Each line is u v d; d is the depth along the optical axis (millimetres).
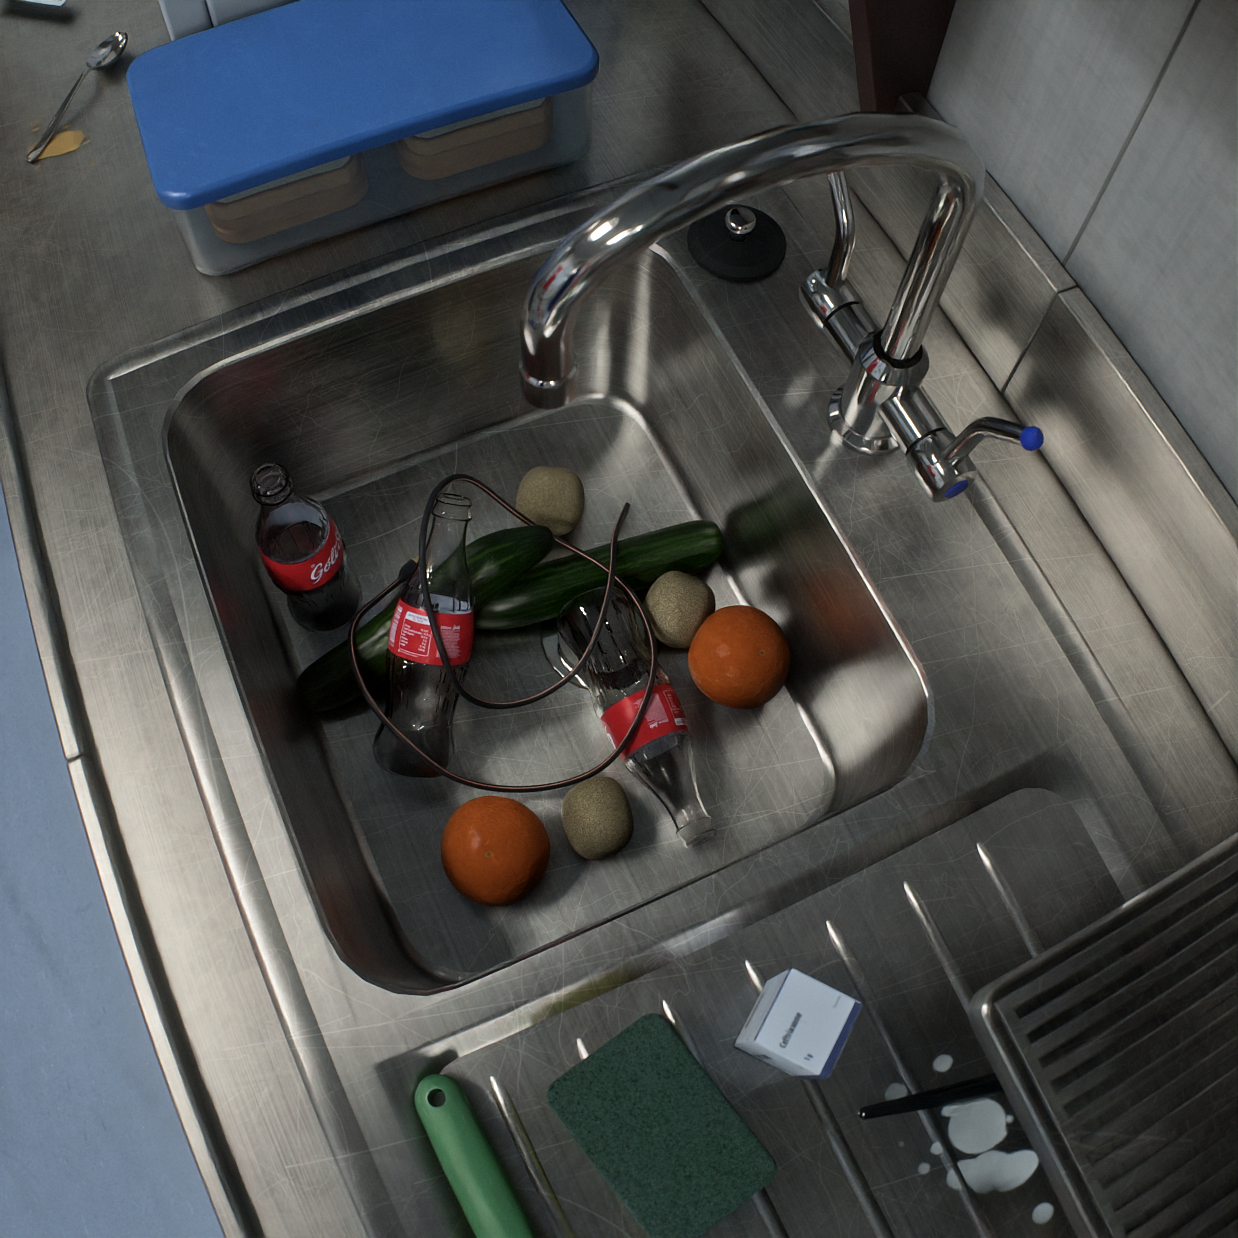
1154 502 563
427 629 661
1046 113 547
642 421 833
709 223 696
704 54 777
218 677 574
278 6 719
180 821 545
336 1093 493
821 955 533
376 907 668
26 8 801
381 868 698
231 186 613
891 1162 494
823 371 661
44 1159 1253
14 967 1350
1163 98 466
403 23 667
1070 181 554
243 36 662
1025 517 629
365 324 681
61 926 1376
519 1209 465
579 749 733
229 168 613
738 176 393
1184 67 445
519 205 710
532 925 687
